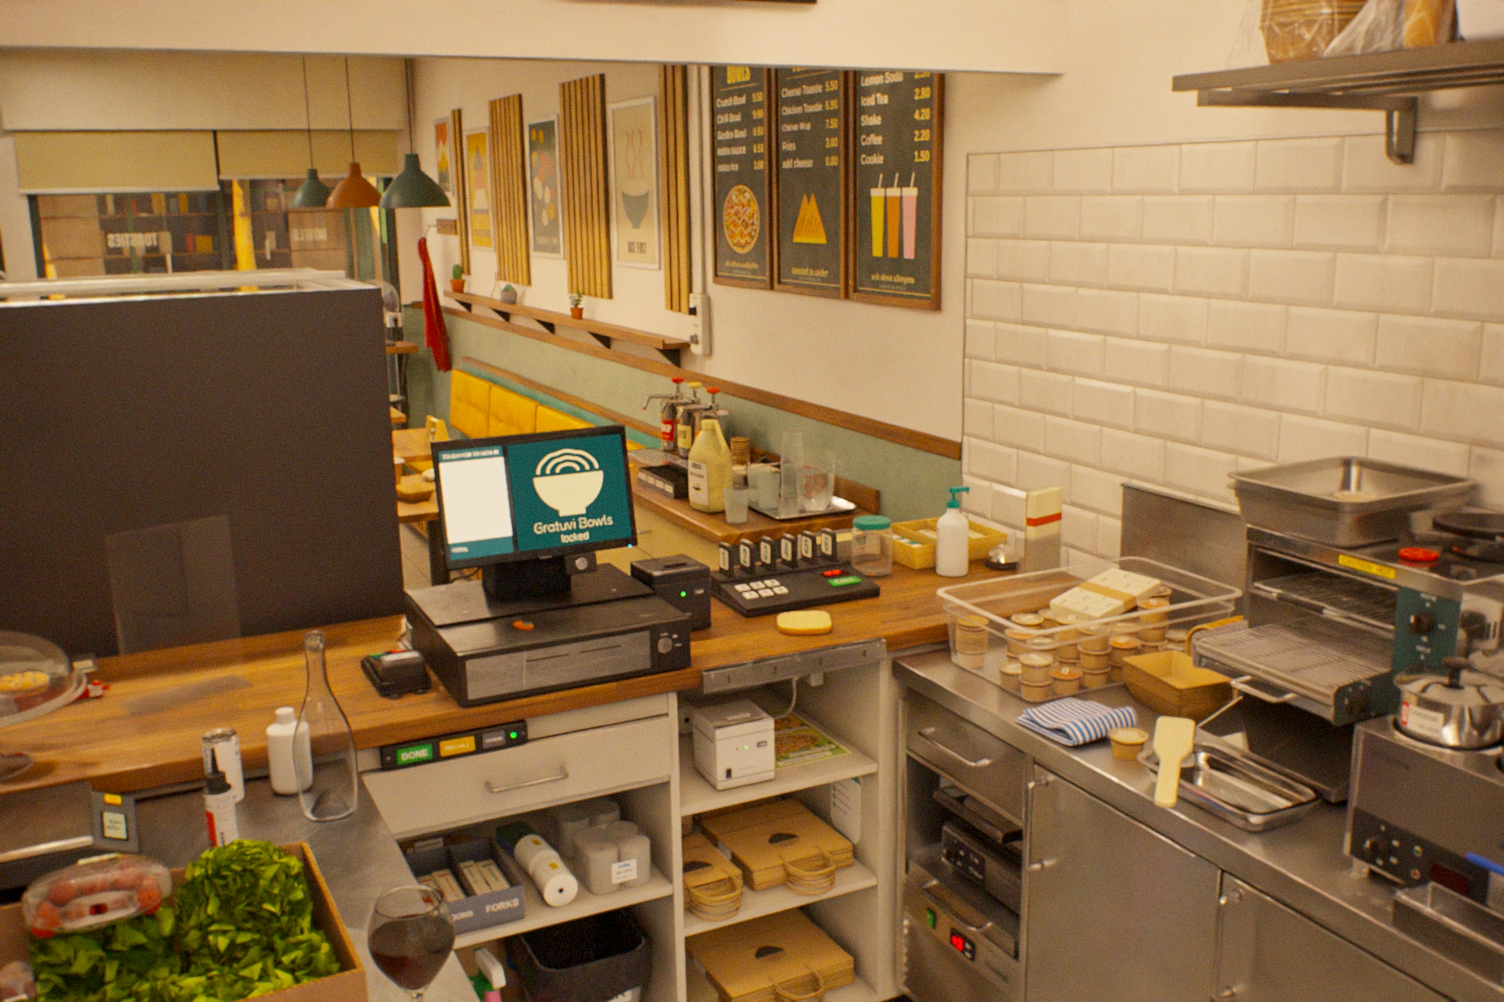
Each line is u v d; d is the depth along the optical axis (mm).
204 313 2687
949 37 2835
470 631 2480
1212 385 2698
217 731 2143
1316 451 2485
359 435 2867
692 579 2760
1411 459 2305
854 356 3936
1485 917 1683
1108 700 2510
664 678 2547
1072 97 2969
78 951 1253
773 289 4323
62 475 2631
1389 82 2017
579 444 2606
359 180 5833
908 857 2846
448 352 8197
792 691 3164
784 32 2669
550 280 6350
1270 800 2084
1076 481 3108
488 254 7239
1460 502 2166
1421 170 2224
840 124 3814
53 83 7419
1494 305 2135
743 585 2960
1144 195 2815
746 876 2866
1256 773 2123
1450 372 2219
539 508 2570
